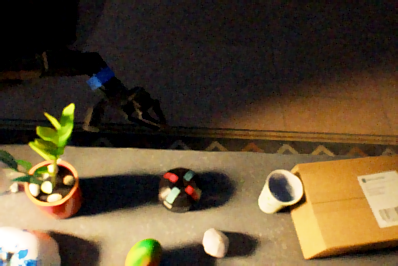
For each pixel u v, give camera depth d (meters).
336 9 2.500
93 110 0.758
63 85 1.928
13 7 1.711
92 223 0.819
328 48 2.302
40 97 1.874
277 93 2.073
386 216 0.791
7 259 0.698
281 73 2.152
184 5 2.344
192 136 1.858
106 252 0.791
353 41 2.361
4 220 0.800
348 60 2.270
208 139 1.861
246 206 0.882
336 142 1.945
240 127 1.927
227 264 0.809
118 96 0.792
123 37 2.146
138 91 0.751
